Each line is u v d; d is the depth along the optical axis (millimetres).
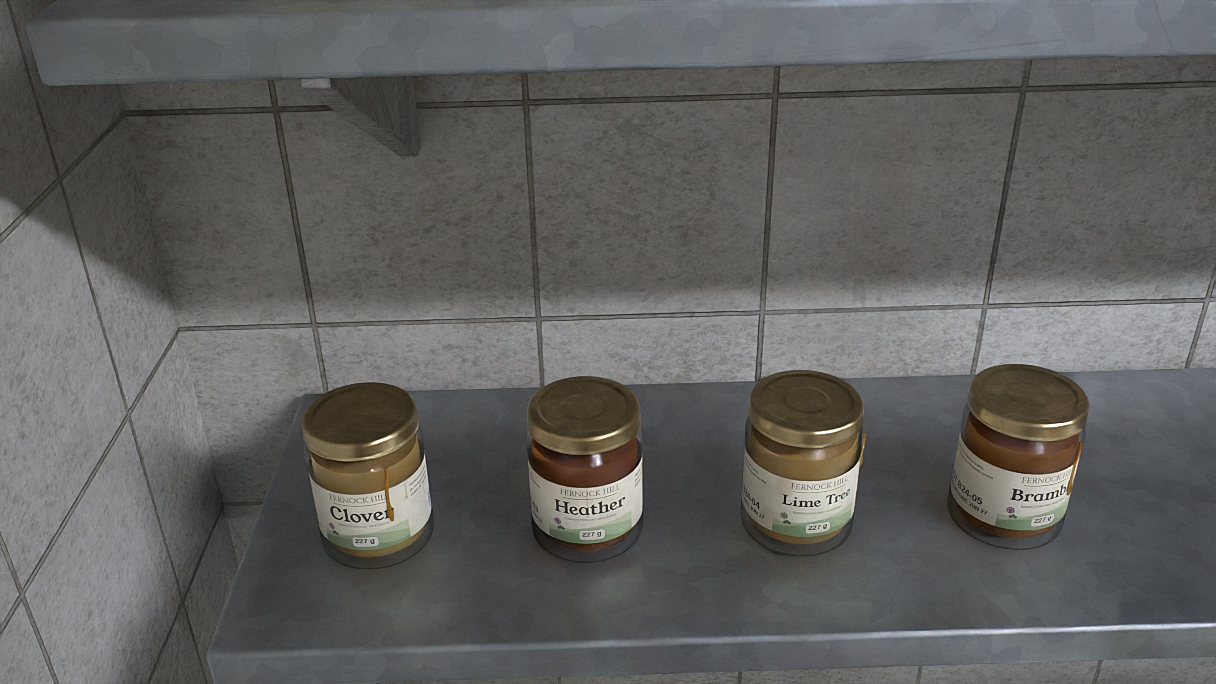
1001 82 675
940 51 415
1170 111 686
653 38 410
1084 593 593
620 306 749
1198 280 748
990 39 413
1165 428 717
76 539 594
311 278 733
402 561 625
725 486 675
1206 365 783
